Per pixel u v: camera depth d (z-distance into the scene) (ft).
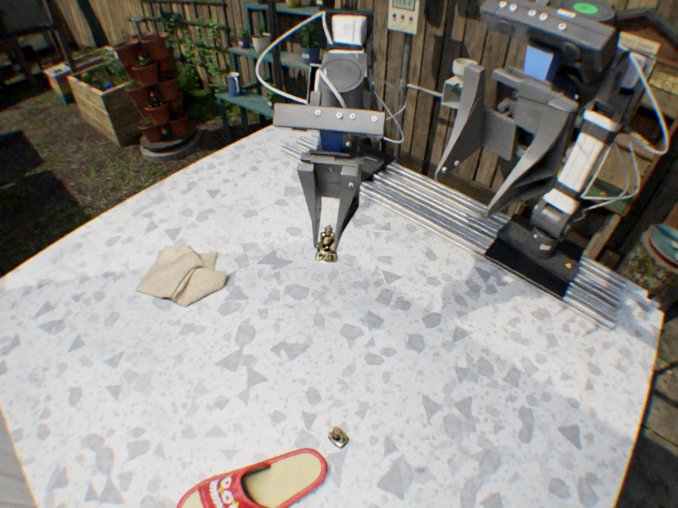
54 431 1.739
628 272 4.879
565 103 0.884
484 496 1.591
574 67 1.046
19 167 9.341
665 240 4.622
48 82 15.306
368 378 2.062
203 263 2.548
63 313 2.324
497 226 2.952
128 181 8.525
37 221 7.541
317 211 1.573
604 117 1.811
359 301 2.446
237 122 10.567
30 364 2.023
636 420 1.788
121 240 2.853
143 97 8.108
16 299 2.391
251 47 8.249
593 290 2.380
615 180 4.694
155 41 7.271
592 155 1.924
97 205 7.831
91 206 7.880
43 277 2.556
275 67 3.785
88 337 2.199
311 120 1.257
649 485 3.767
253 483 1.619
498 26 0.979
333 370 2.097
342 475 1.688
